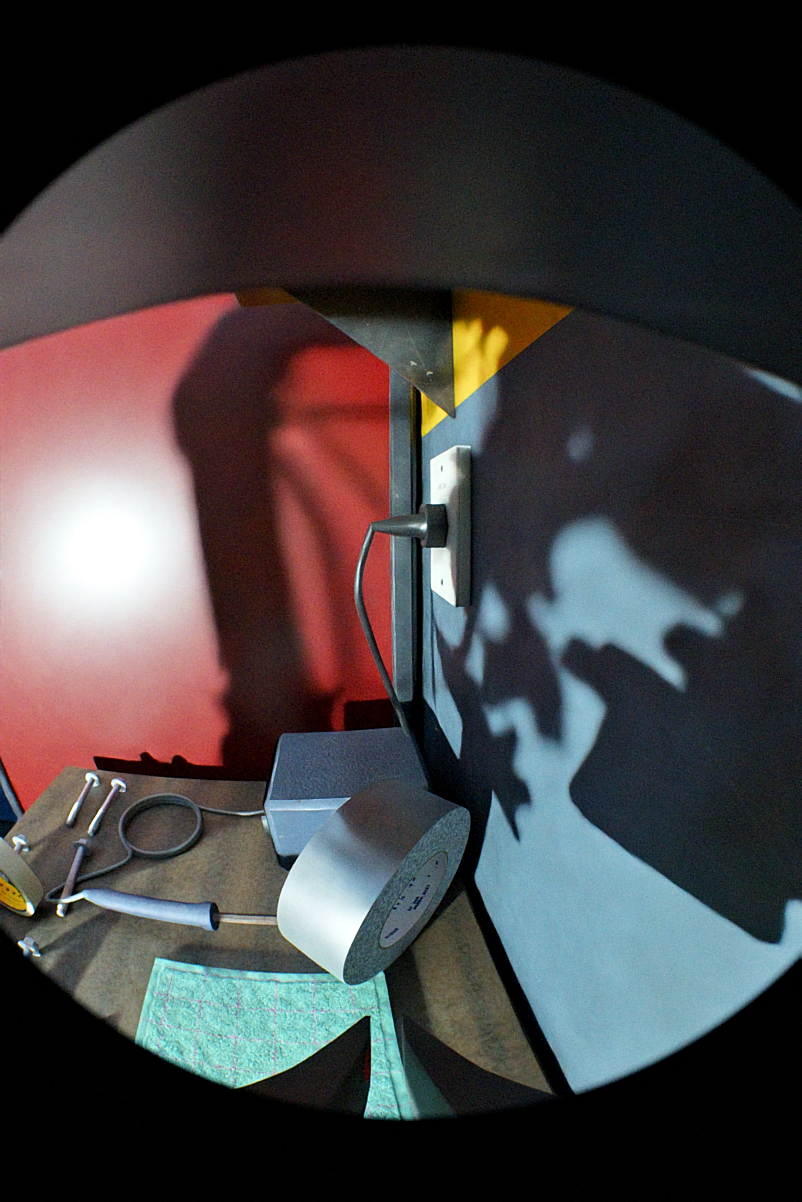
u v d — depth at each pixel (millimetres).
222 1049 102
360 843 179
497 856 239
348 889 159
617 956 100
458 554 290
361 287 278
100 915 181
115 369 350
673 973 69
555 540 175
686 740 95
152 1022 103
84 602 388
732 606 81
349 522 438
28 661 377
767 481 68
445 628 375
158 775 438
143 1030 93
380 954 176
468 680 309
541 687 190
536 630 196
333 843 180
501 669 242
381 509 442
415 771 318
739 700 77
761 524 71
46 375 325
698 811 84
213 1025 120
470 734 305
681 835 89
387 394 422
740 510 77
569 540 163
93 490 371
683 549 99
